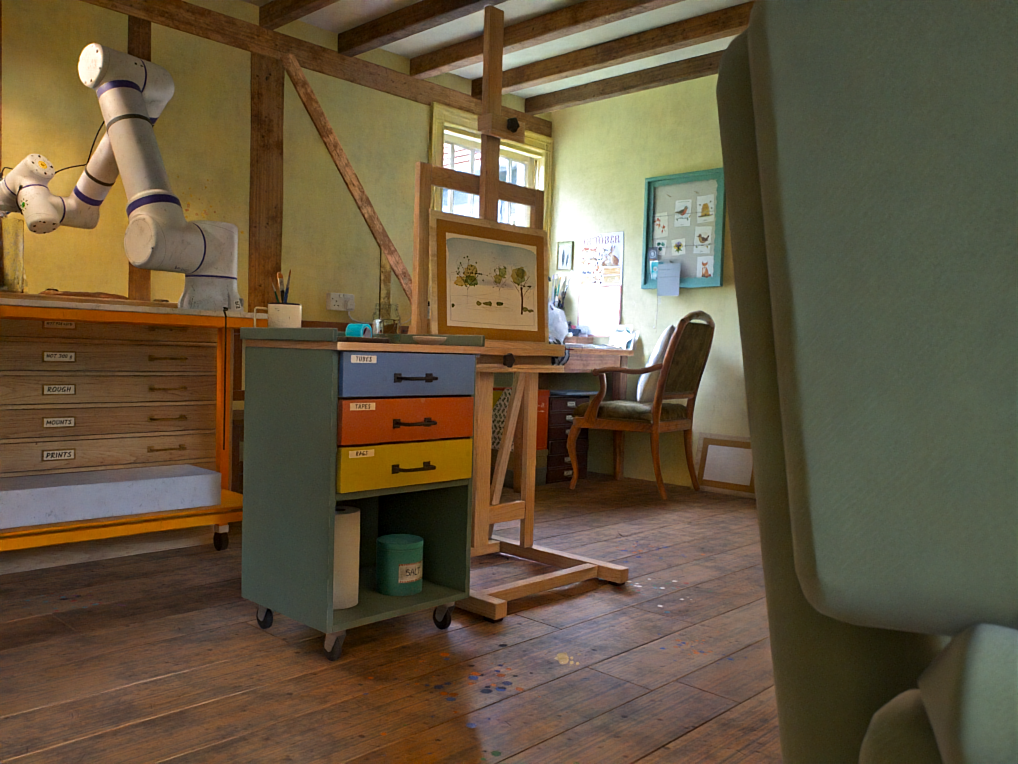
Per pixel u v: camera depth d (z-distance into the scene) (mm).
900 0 516
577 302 5367
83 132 3468
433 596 2179
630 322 5089
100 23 3493
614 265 5161
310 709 1719
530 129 5352
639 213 5035
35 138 3343
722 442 4653
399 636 2169
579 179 5344
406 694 1807
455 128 4913
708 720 1727
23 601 2358
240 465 4043
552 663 2014
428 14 3824
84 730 1596
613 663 2027
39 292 3383
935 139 500
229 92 3911
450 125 4864
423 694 1810
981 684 464
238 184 3967
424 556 2333
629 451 5105
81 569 2701
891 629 600
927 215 504
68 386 2708
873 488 531
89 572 2671
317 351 1927
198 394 3024
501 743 1597
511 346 2686
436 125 4782
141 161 2579
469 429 2181
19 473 2622
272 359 2059
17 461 2616
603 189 5215
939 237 499
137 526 2440
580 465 4955
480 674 1929
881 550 527
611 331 5156
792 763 650
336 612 2023
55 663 1919
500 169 7917
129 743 1550
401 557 2167
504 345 2663
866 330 534
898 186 518
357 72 4398
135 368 2859
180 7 3717
